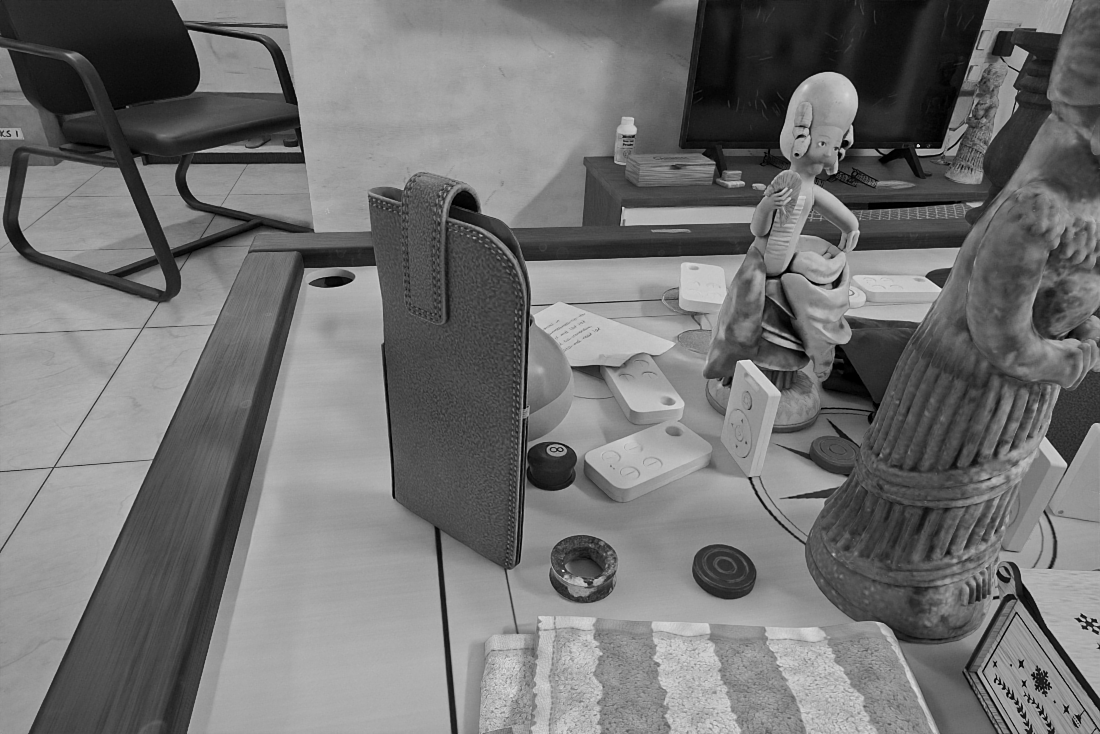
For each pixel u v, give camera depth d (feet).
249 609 1.049
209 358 1.548
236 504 1.185
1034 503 1.171
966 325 0.883
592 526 1.236
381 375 1.638
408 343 1.045
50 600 3.681
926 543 1.003
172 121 6.342
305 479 1.309
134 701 0.850
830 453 1.411
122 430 4.965
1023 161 0.837
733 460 1.420
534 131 5.984
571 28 5.624
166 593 0.991
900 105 5.768
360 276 2.121
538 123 5.956
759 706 0.853
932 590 1.024
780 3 5.170
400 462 1.194
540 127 5.977
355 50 5.404
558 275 2.198
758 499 1.319
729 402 1.422
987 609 1.074
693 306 1.908
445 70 5.601
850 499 1.110
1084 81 0.741
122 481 4.504
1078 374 0.837
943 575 1.011
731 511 1.287
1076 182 0.788
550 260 2.302
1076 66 0.745
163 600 0.980
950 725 0.940
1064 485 1.296
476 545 1.139
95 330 6.188
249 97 11.373
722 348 1.501
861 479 1.069
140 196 6.177
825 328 1.426
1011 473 0.935
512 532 1.088
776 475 1.384
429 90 5.654
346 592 1.085
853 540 1.085
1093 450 1.238
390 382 1.126
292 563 1.131
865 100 5.687
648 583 1.129
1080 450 1.264
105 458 4.693
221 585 1.069
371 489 1.293
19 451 4.714
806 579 1.152
